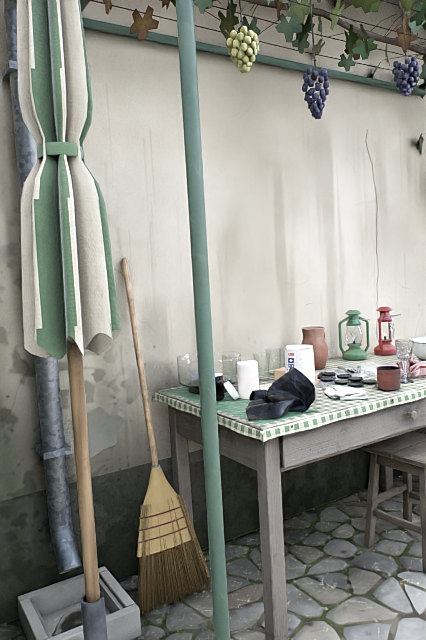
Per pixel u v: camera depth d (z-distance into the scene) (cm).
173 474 215.2
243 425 160.8
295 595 196.7
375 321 284.9
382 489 281.1
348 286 272.9
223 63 226.9
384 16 277.7
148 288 213.3
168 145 215.0
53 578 198.1
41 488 194.2
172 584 194.8
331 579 205.6
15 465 188.9
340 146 265.3
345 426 175.0
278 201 246.2
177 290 220.3
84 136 136.2
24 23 128.8
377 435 183.6
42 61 127.1
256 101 236.9
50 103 129.1
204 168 224.4
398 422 189.2
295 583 205.0
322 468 269.1
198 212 130.9
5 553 188.5
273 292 247.1
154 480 197.3
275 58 235.9
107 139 201.3
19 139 175.6
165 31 211.9
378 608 186.5
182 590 196.3
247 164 236.0
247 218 237.3
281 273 249.1
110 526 209.3
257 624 182.4
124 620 175.5
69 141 132.1
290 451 162.8
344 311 272.2
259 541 238.0
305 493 263.7
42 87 127.1
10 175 183.5
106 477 207.5
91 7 195.6
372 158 277.8
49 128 129.5
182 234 220.3
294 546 231.3
